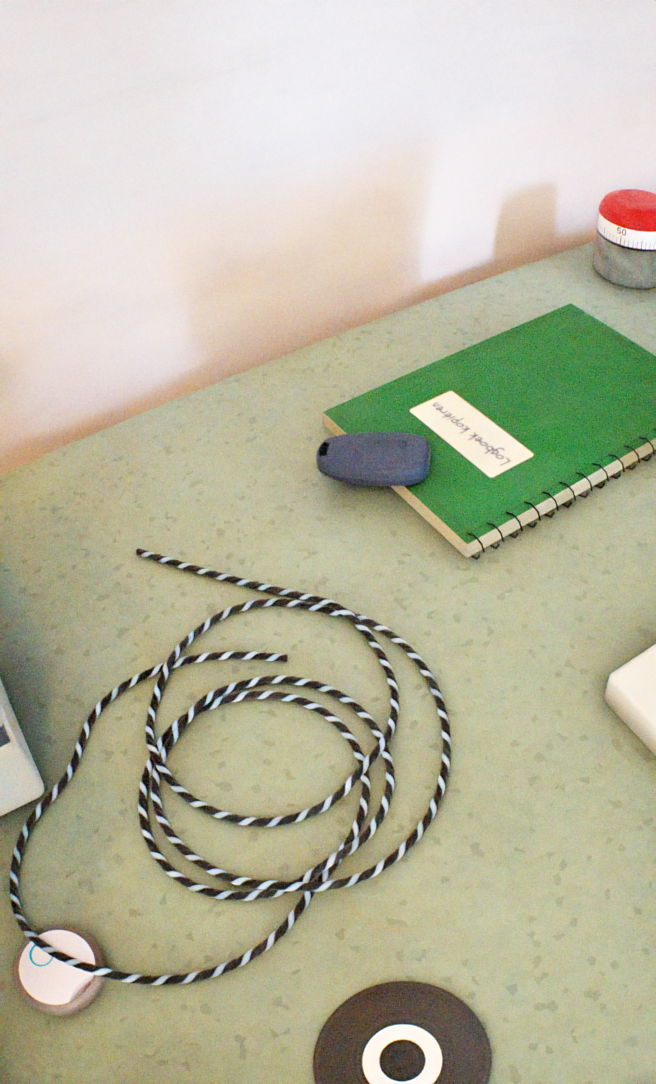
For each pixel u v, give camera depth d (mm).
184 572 489
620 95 672
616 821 371
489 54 588
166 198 539
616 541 483
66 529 518
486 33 575
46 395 579
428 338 625
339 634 453
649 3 623
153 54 474
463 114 611
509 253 720
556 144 672
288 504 519
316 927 349
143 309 580
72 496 537
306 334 664
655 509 497
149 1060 311
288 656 445
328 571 482
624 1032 306
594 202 734
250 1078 306
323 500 520
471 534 475
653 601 452
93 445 569
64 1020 323
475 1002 322
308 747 409
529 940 338
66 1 426
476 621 452
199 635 458
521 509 487
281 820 380
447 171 637
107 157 501
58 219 509
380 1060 305
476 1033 311
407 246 662
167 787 398
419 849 370
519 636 444
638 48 649
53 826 387
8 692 440
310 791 393
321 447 519
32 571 497
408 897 356
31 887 366
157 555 493
